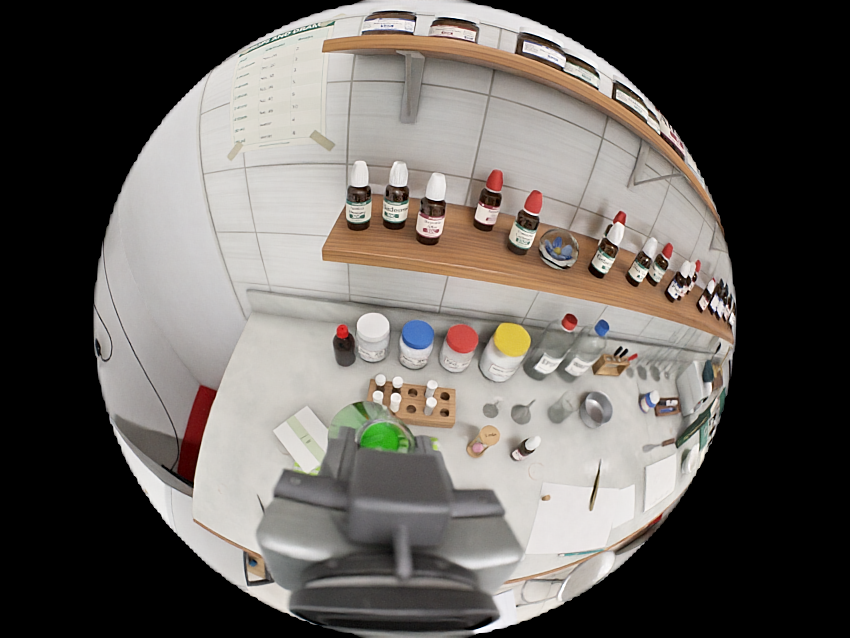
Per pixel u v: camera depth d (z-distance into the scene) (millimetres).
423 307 674
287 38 221
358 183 342
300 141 397
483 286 613
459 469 522
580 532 417
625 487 480
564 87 182
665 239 446
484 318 686
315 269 609
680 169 207
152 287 680
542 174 415
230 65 227
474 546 78
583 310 638
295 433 514
